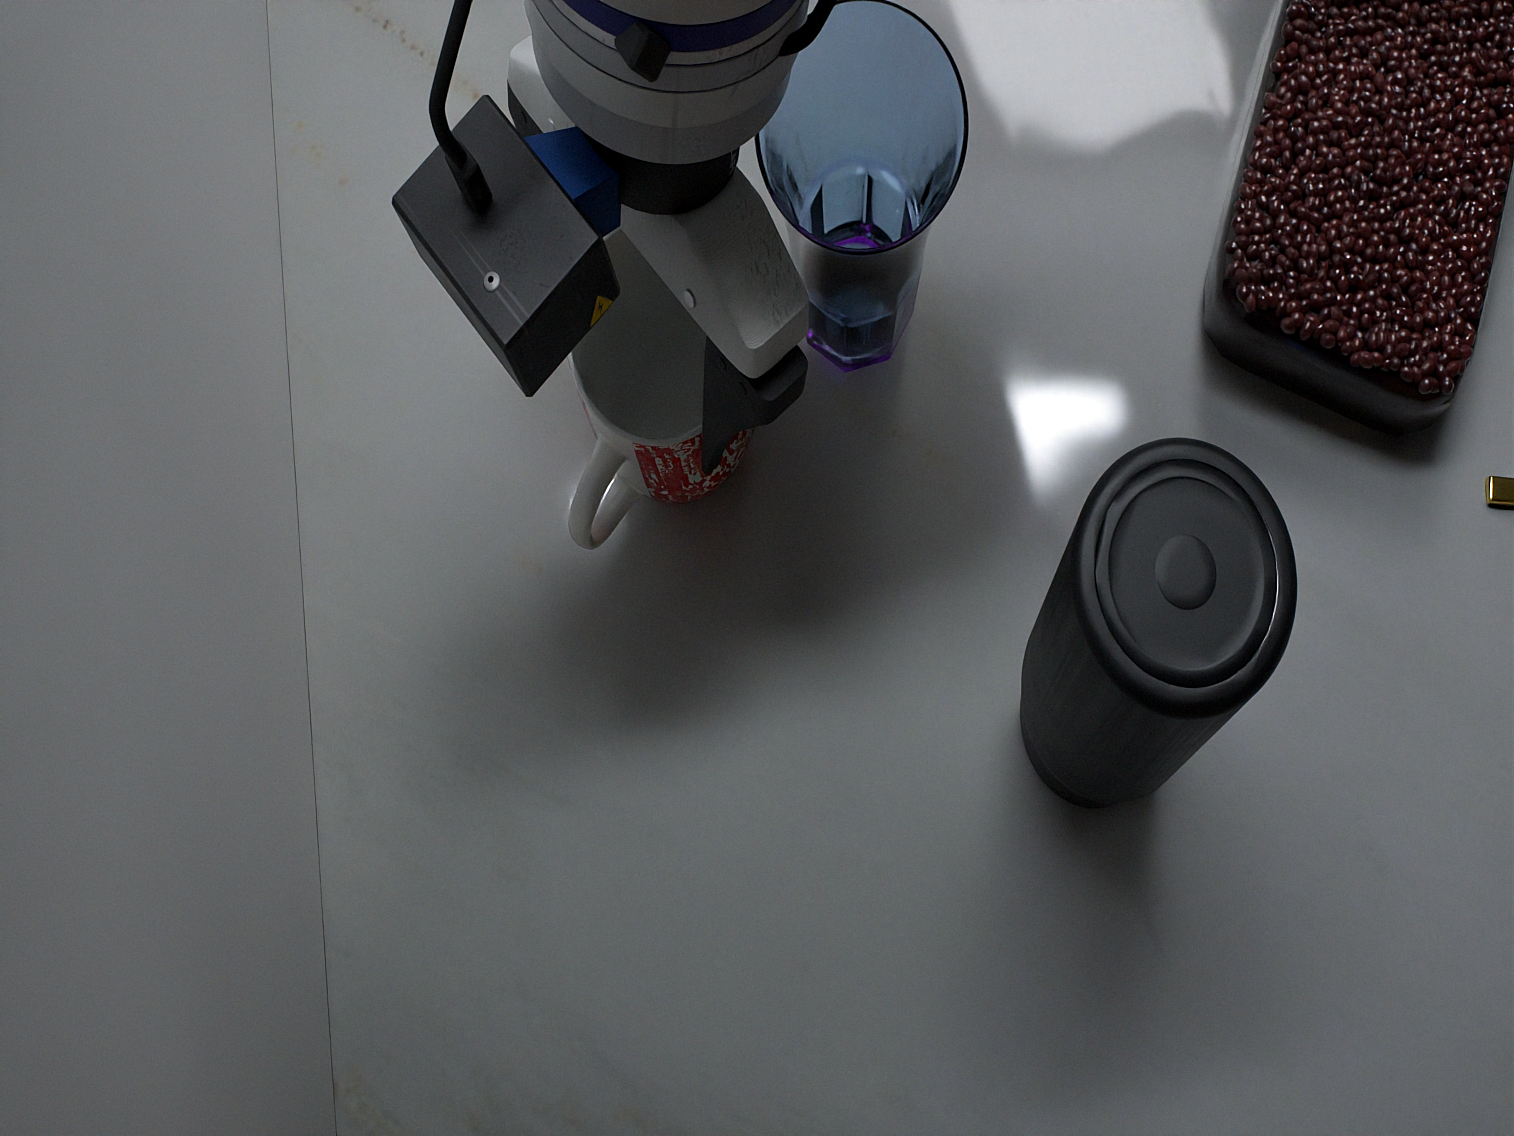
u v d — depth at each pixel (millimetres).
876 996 652
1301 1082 636
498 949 665
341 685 693
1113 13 743
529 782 679
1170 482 491
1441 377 650
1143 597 483
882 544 694
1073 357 708
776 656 685
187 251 609
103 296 521
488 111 506
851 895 662
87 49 531
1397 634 673
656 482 651
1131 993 647
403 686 691
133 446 531
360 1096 655
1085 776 585
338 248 738
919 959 655
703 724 681
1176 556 485
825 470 702
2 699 417
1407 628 673
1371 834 656
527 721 685
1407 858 653
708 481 661
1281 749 665
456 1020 659
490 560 702
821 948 658
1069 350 708
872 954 656
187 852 532
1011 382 707
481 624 695
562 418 714
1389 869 652
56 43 505
